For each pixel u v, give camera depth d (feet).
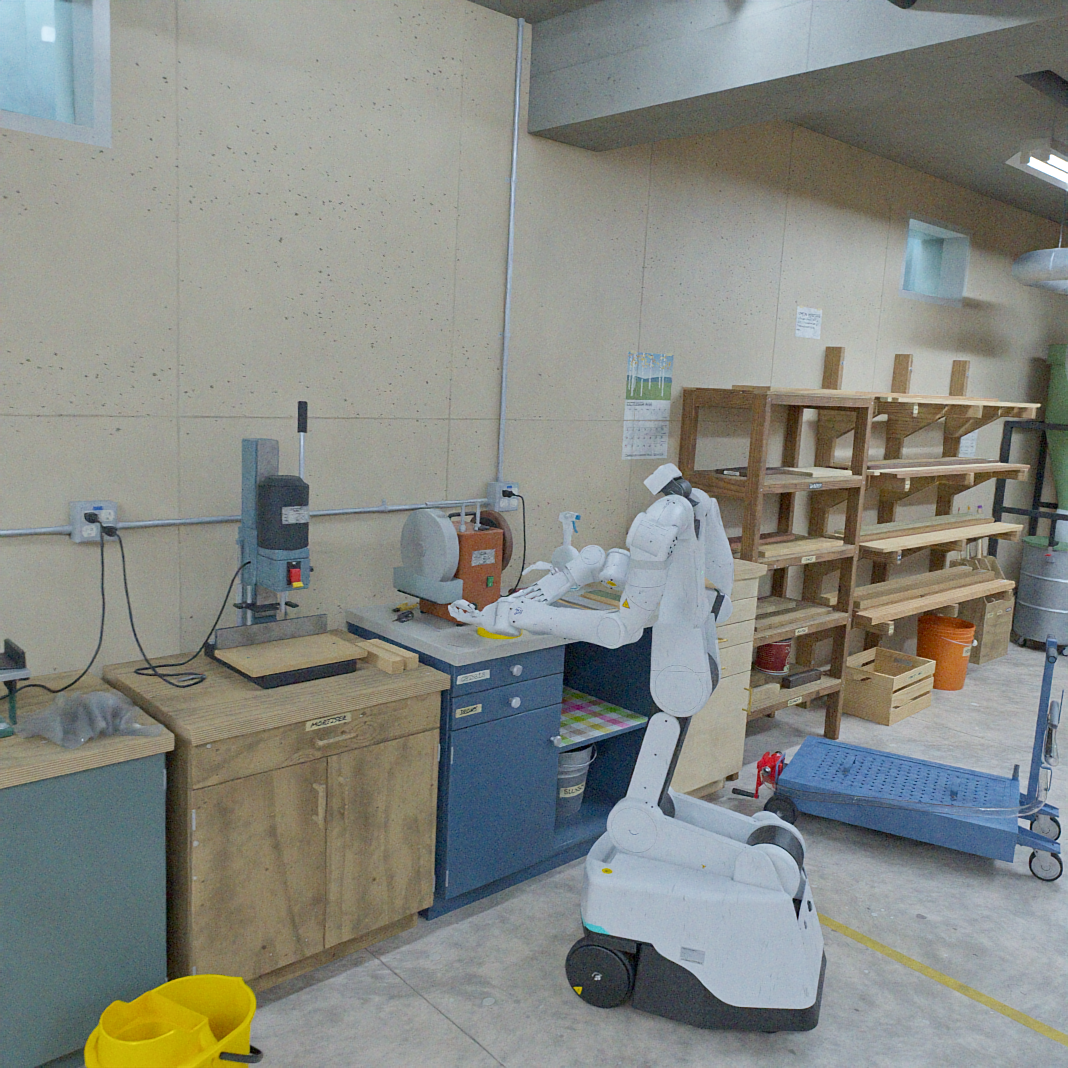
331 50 9.280
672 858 8.467
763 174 14.024
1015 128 13.981
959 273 18.742
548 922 9.669
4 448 7.889
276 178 9.100
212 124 8.627
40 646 8.302
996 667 19.674
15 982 6.727
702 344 13.666
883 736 15.389
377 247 9.934
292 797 8.017
